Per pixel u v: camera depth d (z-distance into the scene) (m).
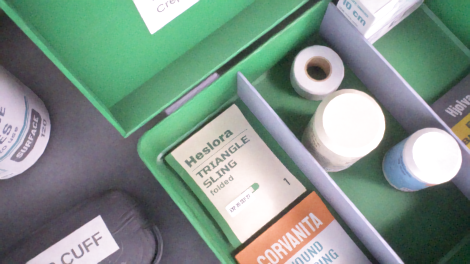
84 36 0.354
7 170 0.475
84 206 0.450
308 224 0.479
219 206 0.482
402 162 0.441
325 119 0.411
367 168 0.507
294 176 0.504
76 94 0.527
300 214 0.487
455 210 0.498
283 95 0.524
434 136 0.432
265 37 0.546
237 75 0.460
